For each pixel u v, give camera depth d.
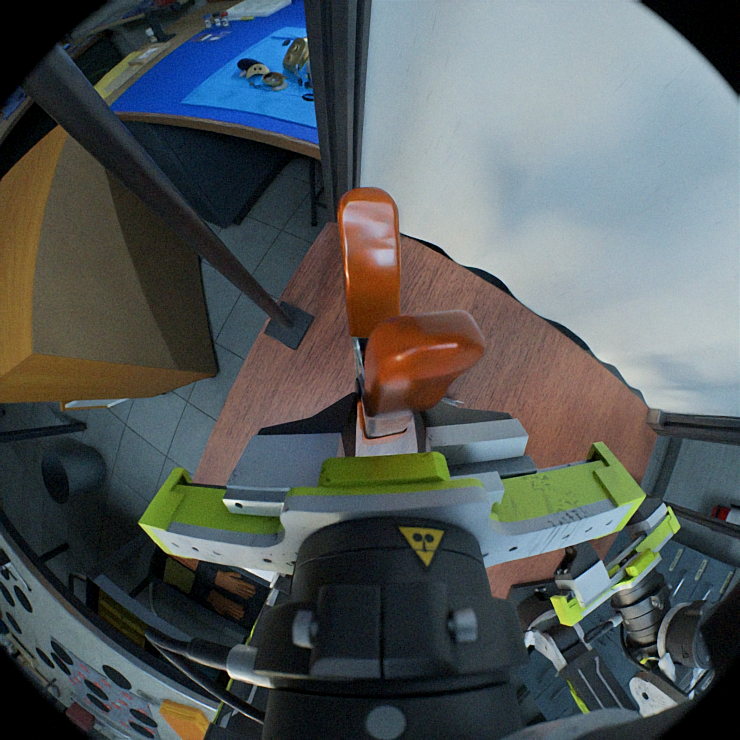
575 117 0.136
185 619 1.048
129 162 0.069
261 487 0.083
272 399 0.428
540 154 0.192
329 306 0.439
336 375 0.436
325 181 0.335
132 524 1.056
